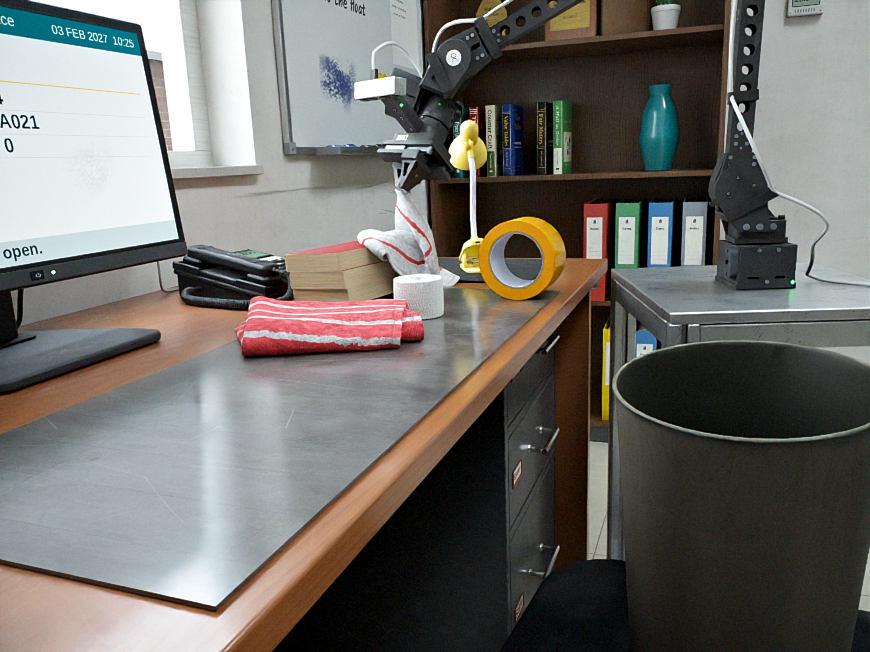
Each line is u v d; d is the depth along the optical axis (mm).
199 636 324
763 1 1044
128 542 402
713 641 531
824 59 2286
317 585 386
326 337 783
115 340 845
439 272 1138
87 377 747
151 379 717
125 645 320
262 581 365
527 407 1250
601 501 2057
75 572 374
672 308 993
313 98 1747
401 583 1249
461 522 1179
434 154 1127
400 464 499
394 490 479
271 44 1597
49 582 372
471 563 1190
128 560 384
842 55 2267
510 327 874
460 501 1171
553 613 785
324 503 439
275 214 1641
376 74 1088
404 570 1241
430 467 541
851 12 2234
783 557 491
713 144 2438
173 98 1533
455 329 875
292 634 1367
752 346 693
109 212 898
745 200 1085
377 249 1044
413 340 820
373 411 598
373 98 1092
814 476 469
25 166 793
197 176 1357
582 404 1488
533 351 849
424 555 1219
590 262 1394
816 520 483
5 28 780
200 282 1174
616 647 718
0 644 324
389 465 499
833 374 642
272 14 1593
